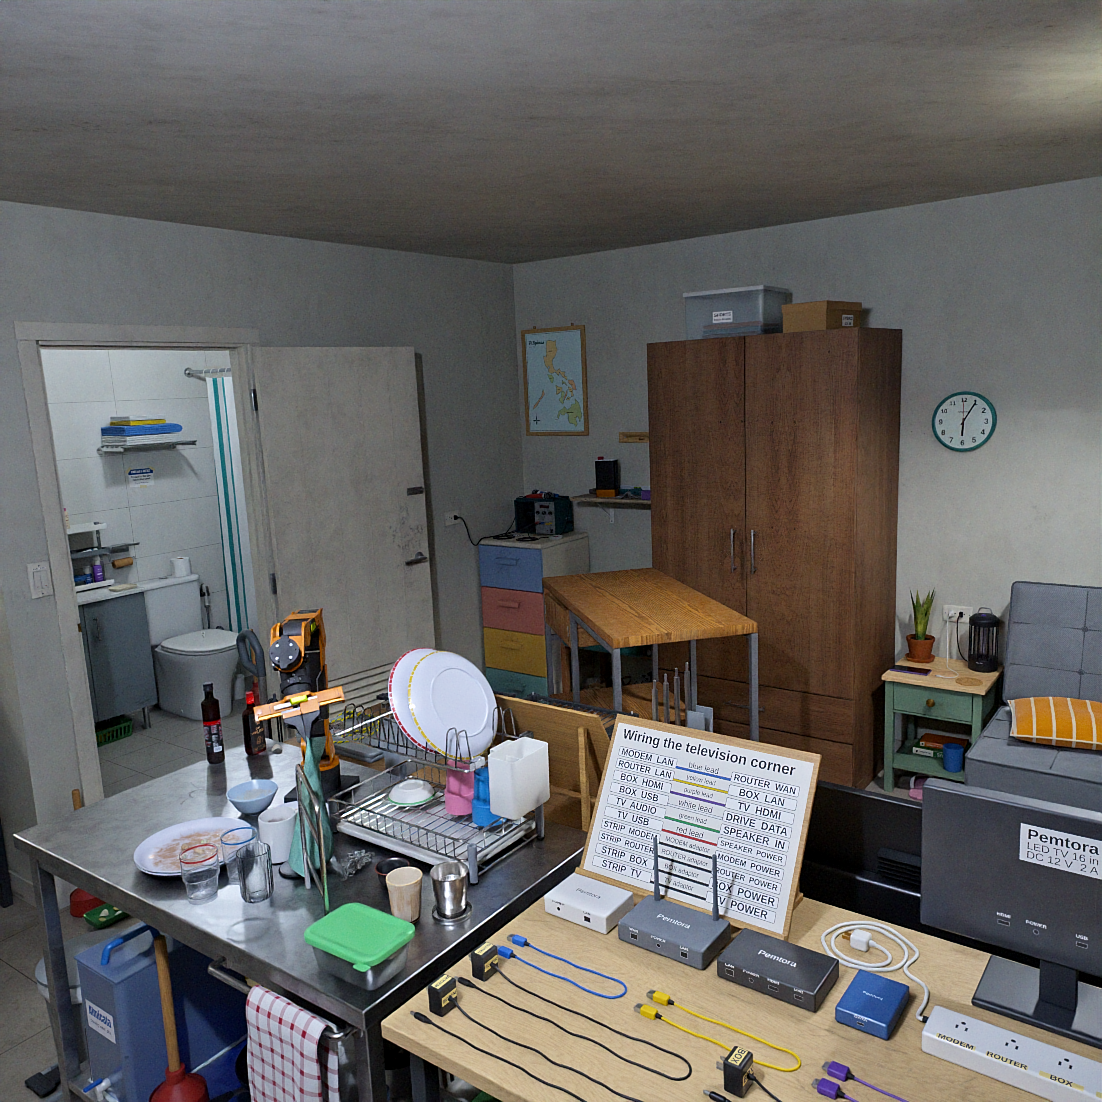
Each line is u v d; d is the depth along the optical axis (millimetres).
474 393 5025
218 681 5294
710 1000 1525
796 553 3907
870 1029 1428
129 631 5074
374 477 4292
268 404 3885
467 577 5086
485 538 5105
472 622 5146
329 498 4133
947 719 3848
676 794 1838
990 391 3892
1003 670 3995
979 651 4096
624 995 1546
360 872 1976
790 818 1705
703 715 2563
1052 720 3322
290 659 1981
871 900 1839
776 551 3958
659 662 4403
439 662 2014
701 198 3551
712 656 4229
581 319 5001
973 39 1983
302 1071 1587
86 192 3025
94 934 2687
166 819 2273
